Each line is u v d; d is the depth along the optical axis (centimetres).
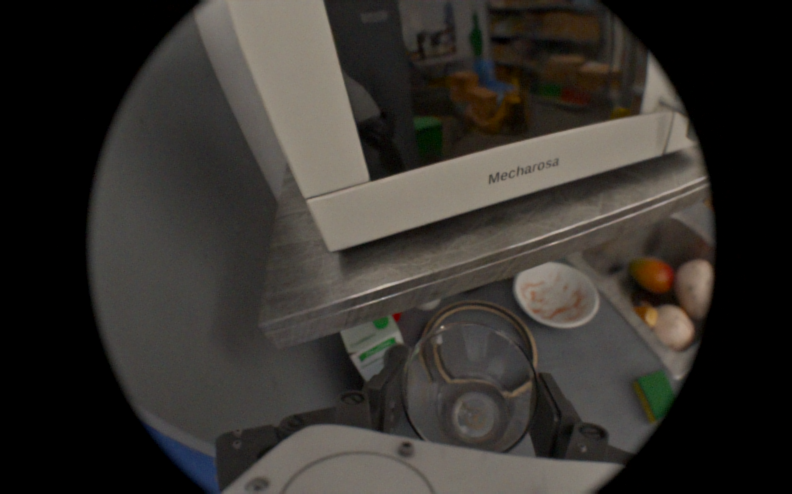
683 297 65.6
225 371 23.1
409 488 5.1
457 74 15.0
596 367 50.0
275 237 26.0
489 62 14.9
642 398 42.2
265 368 30.4
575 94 17.4
